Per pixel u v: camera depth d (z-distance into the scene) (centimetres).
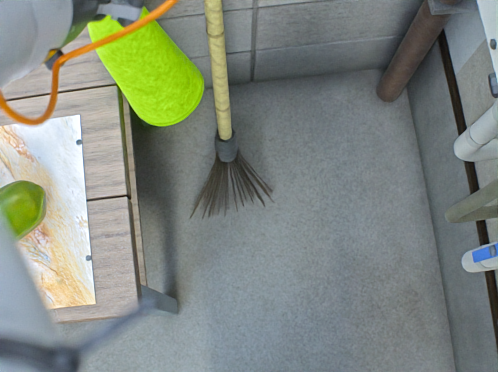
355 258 154.4
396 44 149.6
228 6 121.8
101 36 62.4
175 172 158.5
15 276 14.7
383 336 150.6
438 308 152.0
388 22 137.2
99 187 73.9
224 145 124.7
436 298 152.5
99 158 74.6
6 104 29.7
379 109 162.2
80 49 38.7
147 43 65.3
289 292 152.7
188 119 161.3
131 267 72.1
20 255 16.1
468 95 124.4
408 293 152.7
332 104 162.4
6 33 30.1
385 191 157.9
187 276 153.3
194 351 149.6
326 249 154.8
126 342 149.9
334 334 150.7
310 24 133.9
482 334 129.5
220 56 100.0
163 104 74.3
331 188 157.9
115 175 74.2
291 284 153.1
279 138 160.4
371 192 157.8
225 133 121.8
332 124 161.3
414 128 161.1
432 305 152.2
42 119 33.2
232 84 161.9
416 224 156.2
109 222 73.1
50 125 75.3
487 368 128.1
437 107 141.9
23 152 74.6
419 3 129.6
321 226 156.0
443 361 149.4
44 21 34.3
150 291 106.4
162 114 76.1
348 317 151.5
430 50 141.0
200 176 158.3
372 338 150.5
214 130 160.7
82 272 71.8
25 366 13.0
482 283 127.1
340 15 131.3
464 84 125.6
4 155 74.5
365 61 157.9
